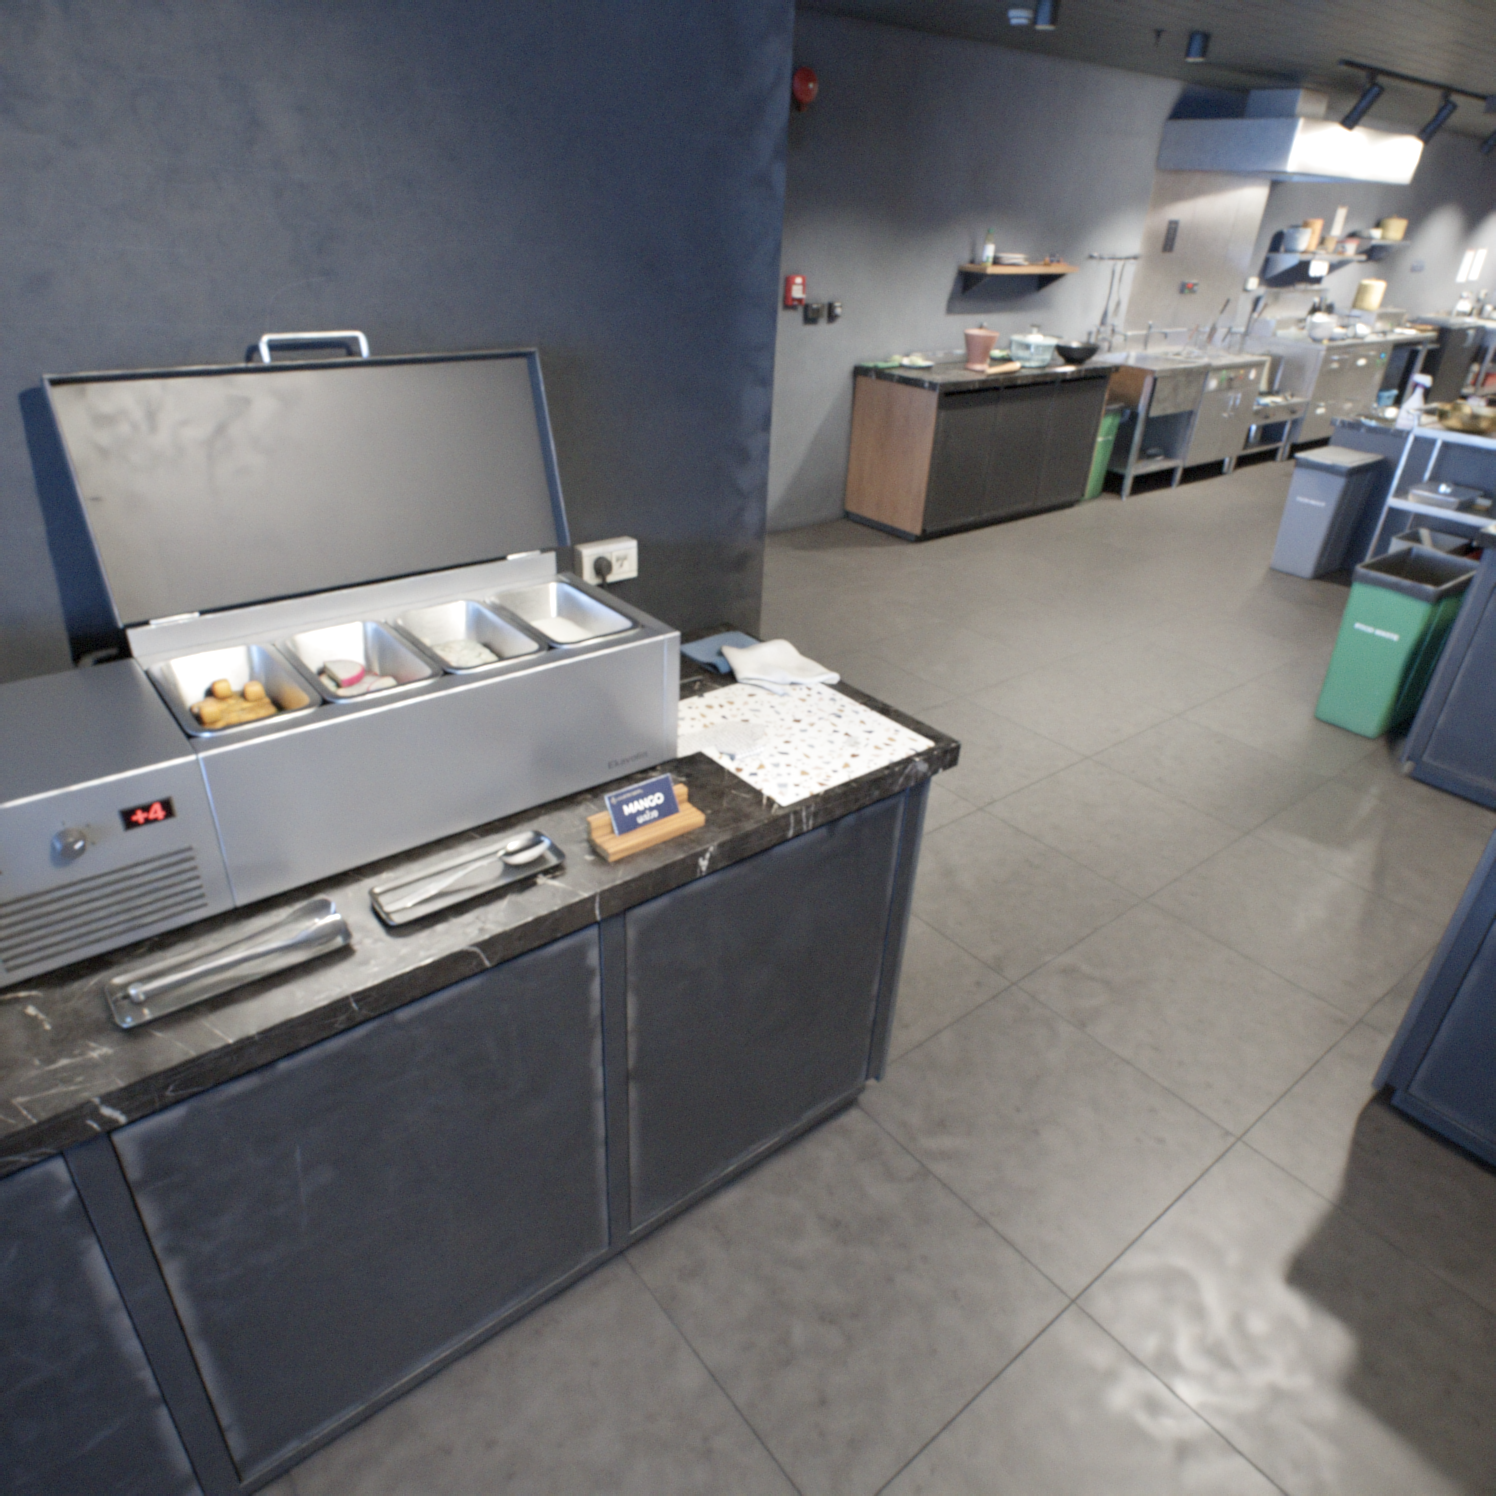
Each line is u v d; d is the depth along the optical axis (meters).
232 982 1.171
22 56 1.174
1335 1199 2.042
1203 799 3.420
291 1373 1.410
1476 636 3.306
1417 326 9.095
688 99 1.700
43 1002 1.136
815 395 5.694
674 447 1.966
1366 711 3.857
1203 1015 2.495
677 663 1.581
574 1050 1.512
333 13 1.344
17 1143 0.992
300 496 1.477
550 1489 1.528
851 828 1.734
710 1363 1.702
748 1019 1.771
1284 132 6.122
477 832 1.470
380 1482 1.526
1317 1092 2.291
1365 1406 1.687
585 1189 1.671
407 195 1.489
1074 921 2.803
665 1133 1.752
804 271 5.304
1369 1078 2.335
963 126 5.582
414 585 1.607
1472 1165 2.130
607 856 1.420
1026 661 4.395
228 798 1.213
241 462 1.423
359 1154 1.325
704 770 1.656
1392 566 3.951
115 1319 1.188
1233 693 4.193
